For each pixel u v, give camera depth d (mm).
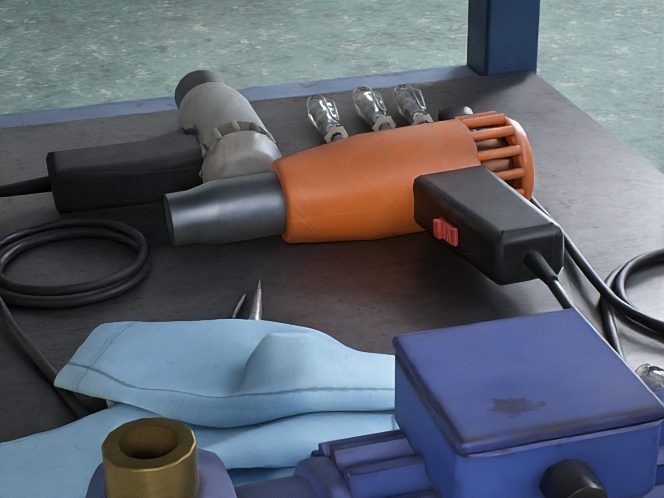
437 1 2024
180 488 429
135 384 726
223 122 963
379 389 686
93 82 1726
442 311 830
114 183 937
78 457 691
